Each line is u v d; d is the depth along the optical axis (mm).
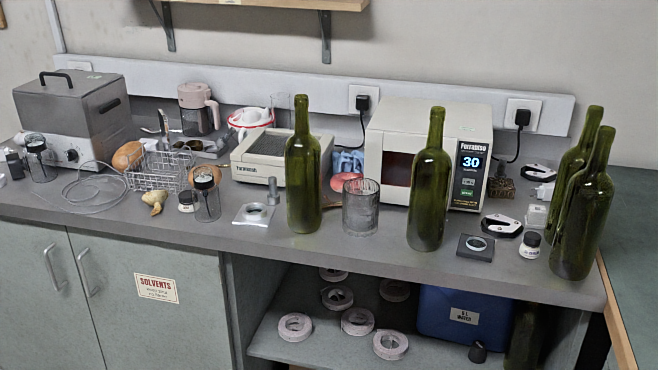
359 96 1424
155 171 1356
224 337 1295
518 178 1348
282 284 1590
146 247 1215
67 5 1603
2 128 1905
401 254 1064
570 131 1405
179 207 1201
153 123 1658
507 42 1338
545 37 1311
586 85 1340
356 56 1453
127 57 1636
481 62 1378
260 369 1507
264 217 1170
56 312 1417
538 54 1334
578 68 1326
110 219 1173
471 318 1322
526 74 1364
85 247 1267
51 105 1284
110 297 1332
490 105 1275
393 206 1226
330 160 1369
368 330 1410
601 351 1687
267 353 1353
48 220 1222
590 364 1722
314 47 1471
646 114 1337
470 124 1170
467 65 1390
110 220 1172
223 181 1328
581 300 968
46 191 1281
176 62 1602
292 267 1663
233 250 1123
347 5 1266
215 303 1246
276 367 1668
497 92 1359
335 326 1438
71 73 1404
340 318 1465
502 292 1003
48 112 1296
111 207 1215
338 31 1433
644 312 919
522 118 1339
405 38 1397
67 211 1199
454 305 1320
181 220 1170
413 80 1445
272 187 1211
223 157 1448
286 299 1532
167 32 1538
